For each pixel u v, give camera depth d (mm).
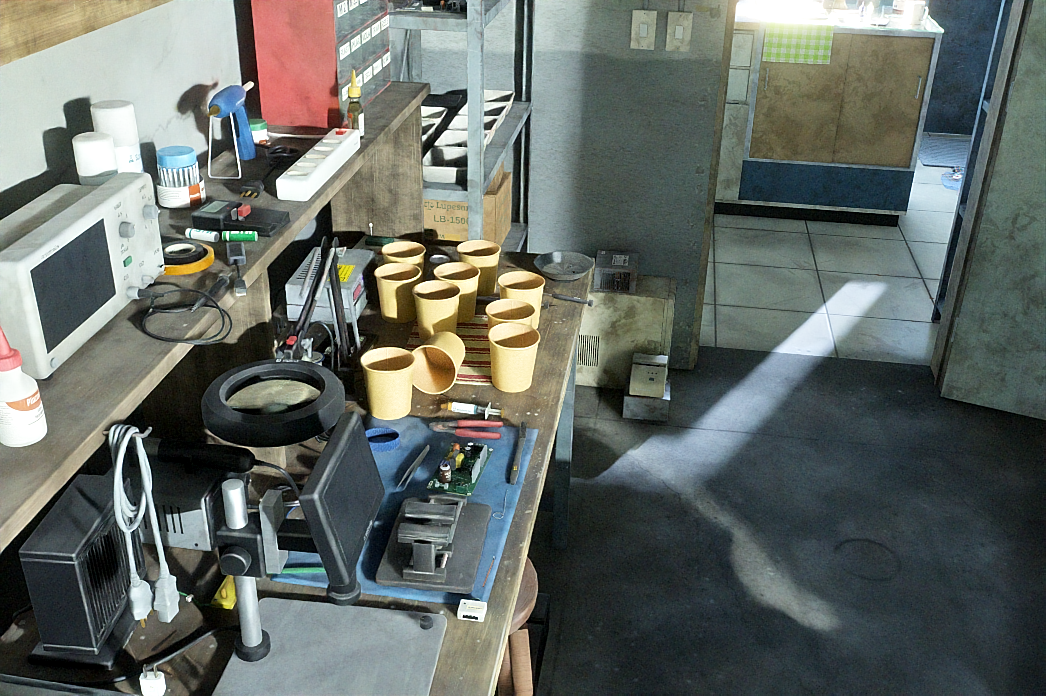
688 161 3490
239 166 1796
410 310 2218
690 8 3270
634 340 3591
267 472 1730
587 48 3373
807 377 3807
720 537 2973
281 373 1488
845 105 4913
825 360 3925
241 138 1867
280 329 2135
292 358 1502
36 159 1470
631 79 3397
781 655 2568
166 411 1708
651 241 3637
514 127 3162
